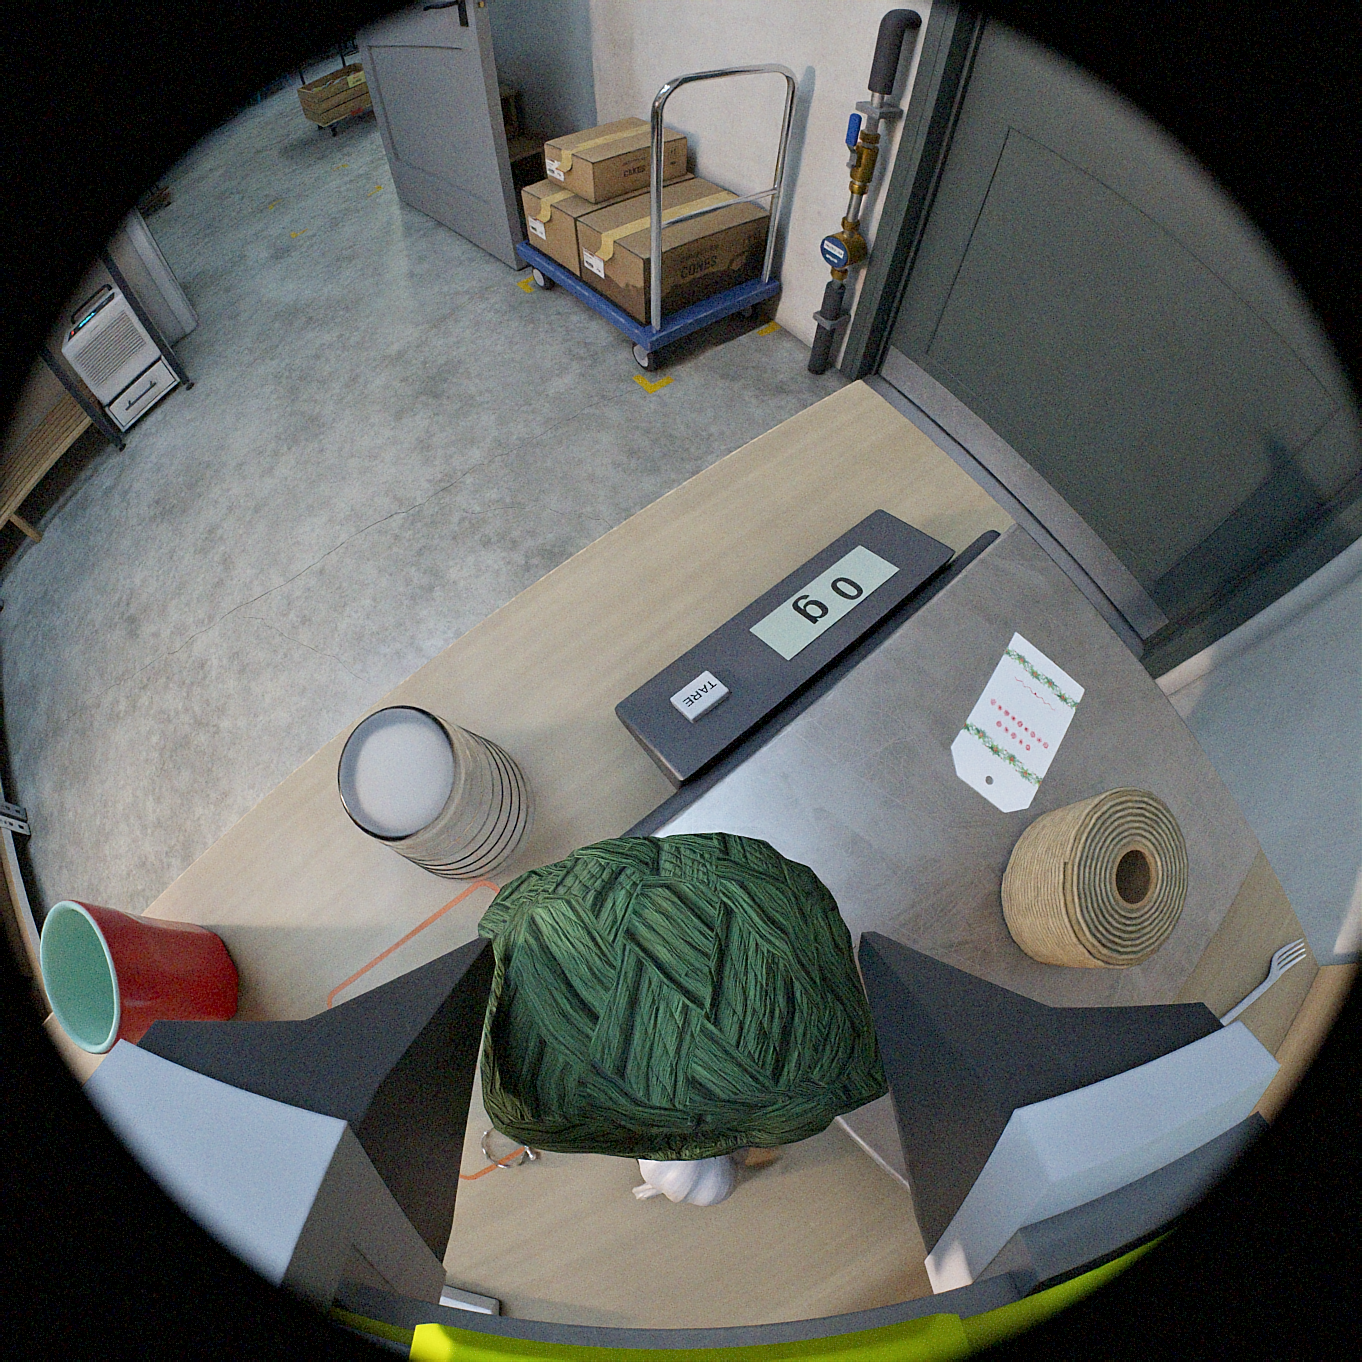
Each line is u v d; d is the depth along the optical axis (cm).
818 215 125.7
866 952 10.8
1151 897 22.0
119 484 150.3
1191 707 109.3
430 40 100.7
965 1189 5.5
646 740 31.8
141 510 146.1
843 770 29.9
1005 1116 5.2
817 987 10.2
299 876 31.7
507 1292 23.6
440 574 138.5
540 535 142.0
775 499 40.3
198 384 164.0
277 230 199.7
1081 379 109.1
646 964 9.6
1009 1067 5.9
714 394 157.1
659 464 149.0
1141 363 93.2
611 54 120.8
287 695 128.2
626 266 130.8
